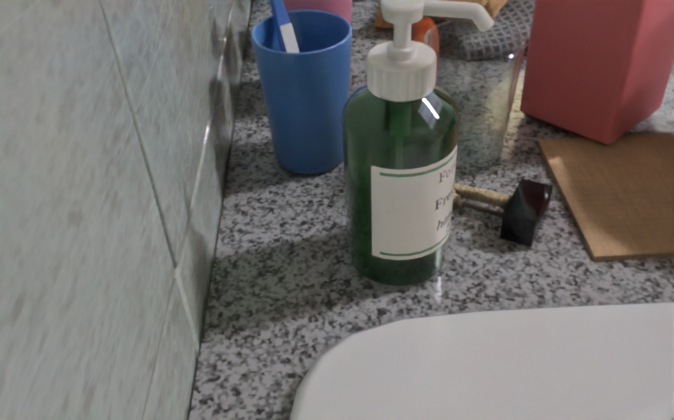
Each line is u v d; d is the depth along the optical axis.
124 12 0.271
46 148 0.190
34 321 0.177
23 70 0.179
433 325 0.356
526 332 0.350
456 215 0.449
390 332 0.353
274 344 0.370
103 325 0.227
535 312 0.361
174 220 0.330
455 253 0.421
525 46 0.607
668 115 0.534
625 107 0.484
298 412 0.320
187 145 0.369
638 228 0.428
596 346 0.343
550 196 0.437
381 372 0.334
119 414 0.239
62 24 0.207
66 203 0.201
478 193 0.443
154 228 0.294
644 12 0.438
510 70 0.600
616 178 0.468
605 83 0.474
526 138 0.517
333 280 0.406
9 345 0.164
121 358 0.243
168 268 0.315
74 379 0.201
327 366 0.337
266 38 0.465
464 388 0.325
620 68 0.461
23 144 0.176
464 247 0.425
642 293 0.391
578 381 0.327
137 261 0.267
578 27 0.470
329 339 0.371
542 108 0.521
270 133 0.534
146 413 0.273
